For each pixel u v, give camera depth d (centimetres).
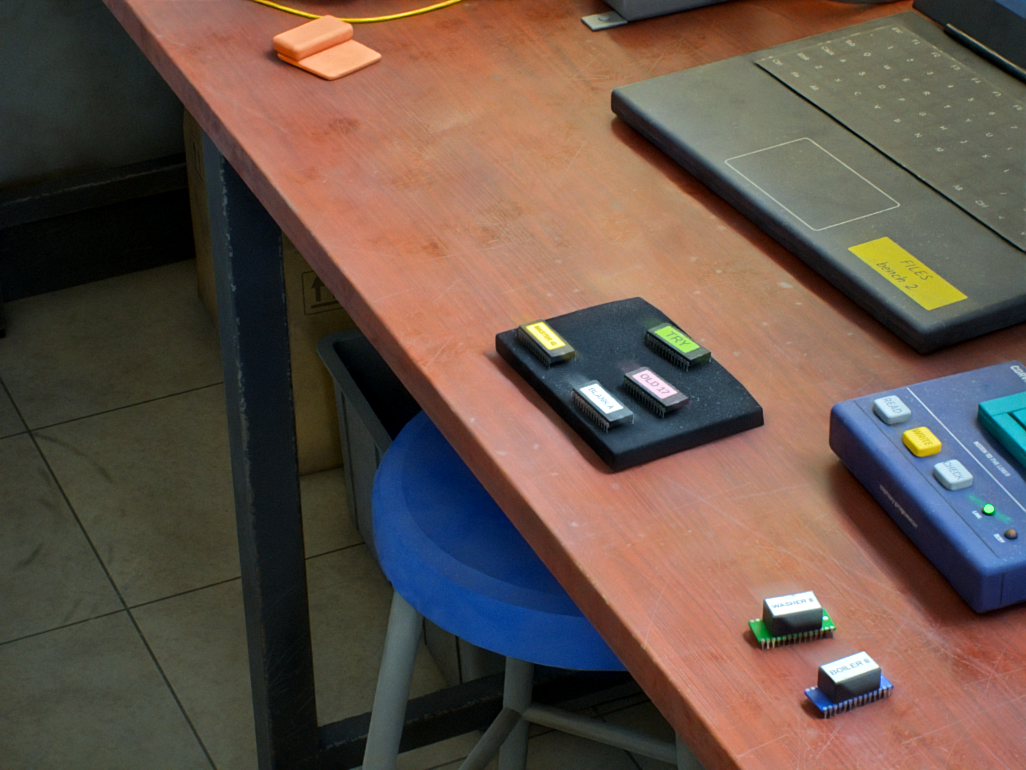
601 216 154.5
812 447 134.5
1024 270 145.0
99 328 293.5
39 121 289.1
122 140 294.5
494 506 171.8
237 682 242.1
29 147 290.1
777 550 127.2
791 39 173.7
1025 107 160.7
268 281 185.5
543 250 151.3
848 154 156.4
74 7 284.2
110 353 289.1
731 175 154.4
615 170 159.1
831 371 140.3
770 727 116.5
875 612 123.1
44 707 239.5
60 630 248.8
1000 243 147.5
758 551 127.2
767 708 117.5
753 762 114.6
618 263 150.0
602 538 128.2
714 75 165.2
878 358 141.3
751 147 157.3
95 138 293.0
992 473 126.8
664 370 138.5
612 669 164.0
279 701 204.8
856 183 153.4
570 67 170.7
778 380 139.7
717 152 156.8
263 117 165.5
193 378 284.7
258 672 204.4
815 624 121.0
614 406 134.3
